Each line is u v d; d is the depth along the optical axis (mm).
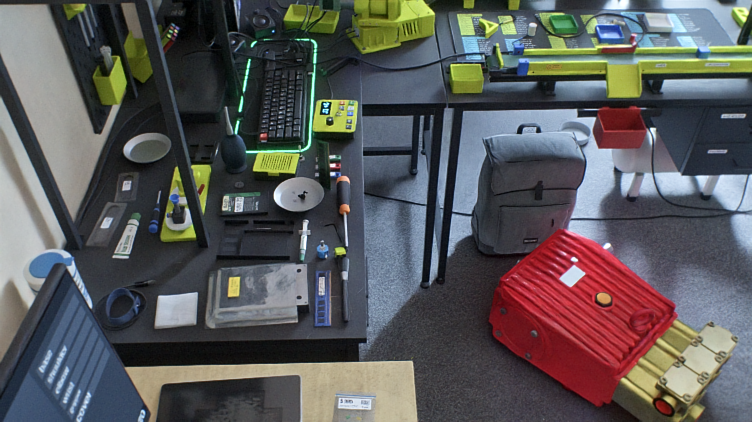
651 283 2322
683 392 1734
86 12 1481
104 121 1636
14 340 679
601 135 1772
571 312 1941
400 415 1153
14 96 1156
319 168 1514
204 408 1154
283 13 2105
